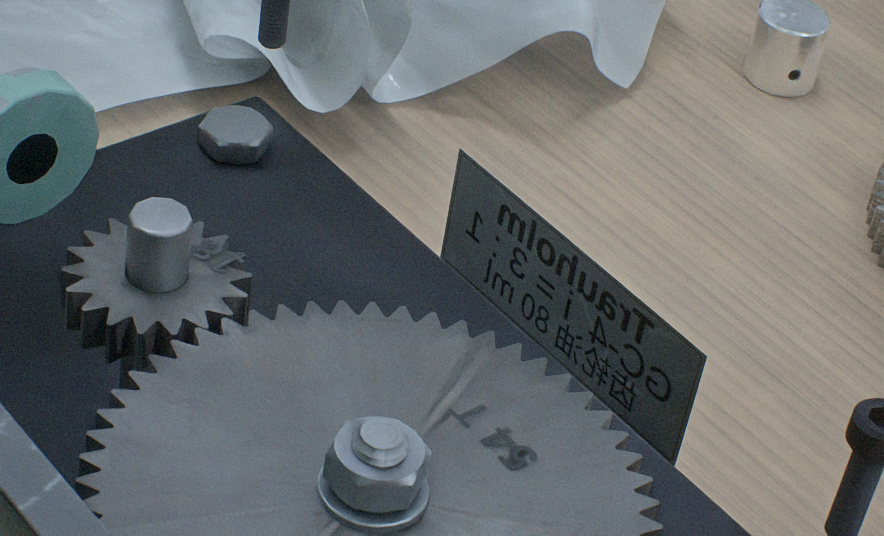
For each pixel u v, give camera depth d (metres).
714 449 0.383
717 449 0.383
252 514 0.292
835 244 0.436
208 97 0.447
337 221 0.404
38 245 0.387
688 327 0.409
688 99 0.471
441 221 0.425
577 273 0.336
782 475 0.380
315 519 0.293
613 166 0.447
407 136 0.446
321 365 0.318
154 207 0.323
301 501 0.295
